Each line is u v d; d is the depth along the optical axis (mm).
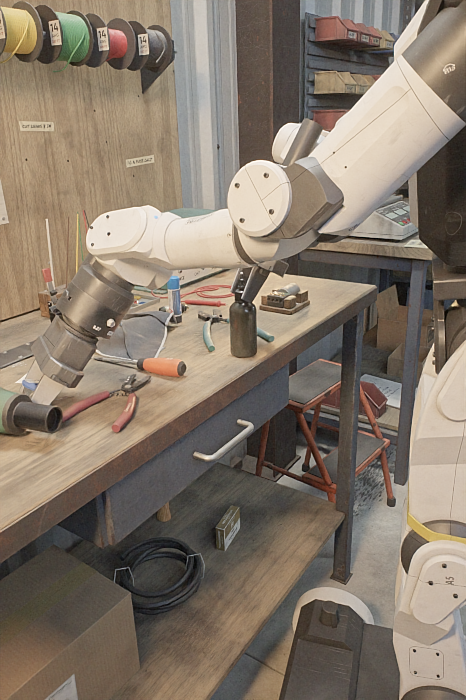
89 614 1048
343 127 554
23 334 1146
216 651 1198
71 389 893
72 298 766
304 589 1674
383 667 1236
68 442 741
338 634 1268
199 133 1729
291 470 2251
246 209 601
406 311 2952
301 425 1724
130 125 1426
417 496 875
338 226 587
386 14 2720
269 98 1796
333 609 1287
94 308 763
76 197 1327
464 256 699
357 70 2459
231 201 611
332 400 2259
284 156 912
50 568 1162
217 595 1341
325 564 1766
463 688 981
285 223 587
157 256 717
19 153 1184
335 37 2065
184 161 1695
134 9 1371
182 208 1604
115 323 792
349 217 580
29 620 1039
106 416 805
